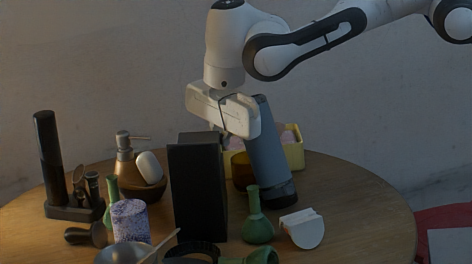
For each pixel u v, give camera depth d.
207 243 2.137
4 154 2.473
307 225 2.133
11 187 2.499
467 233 2.540
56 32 2.469
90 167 2.534
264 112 2.296
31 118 2.486
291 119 2.832
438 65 3.016
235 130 2.171
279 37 2.059
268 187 2.290
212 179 2.125
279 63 2.059
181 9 2.610
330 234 2.198
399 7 2.132
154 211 2.308
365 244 2.153
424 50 2.981
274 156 2.292
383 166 3.009
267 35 2.059
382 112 2.964
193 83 2.220
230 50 2.125
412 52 2.964
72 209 2.254
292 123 2.592
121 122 2.602
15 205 2.333
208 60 2.142
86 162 2.581
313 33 2.069
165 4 2.587
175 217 2.135
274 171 2.289
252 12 2.136
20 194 2.515
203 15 2.642
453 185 3.145
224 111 2.185
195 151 2.102
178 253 2.123
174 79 2.645
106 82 2.559
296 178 2.462
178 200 2.125
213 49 2.127
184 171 2.110
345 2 2.106
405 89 2.982
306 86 2.830
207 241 2.162
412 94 2.997
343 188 2.406
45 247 2.145
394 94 2.969
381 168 3.008
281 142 2.504
